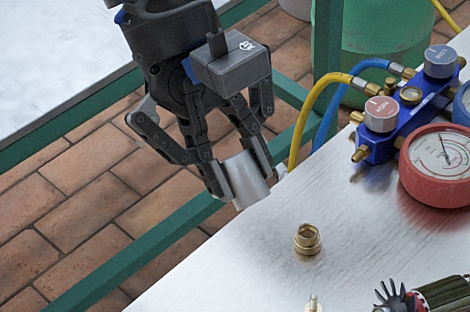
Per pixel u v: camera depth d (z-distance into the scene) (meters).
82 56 1.222
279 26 2.225
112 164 1.916
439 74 1.014
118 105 2.048
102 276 1.445
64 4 1.311
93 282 1.438
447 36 2.161
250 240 0.917
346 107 2.001
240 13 1.332
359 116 1.006
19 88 1.181
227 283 0.880
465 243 0.900
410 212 0.932
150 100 0.679
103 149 1.948
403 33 1.812
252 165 0.705
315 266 0.889
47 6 1.309
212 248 0.913
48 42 1.248
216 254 0.907
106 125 2.002
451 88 1.028
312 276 0.881
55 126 1.172
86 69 1.202
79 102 1.182
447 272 0.876
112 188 1.864
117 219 1.804
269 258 0.900
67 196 1.859
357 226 0.923
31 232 1.791
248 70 0.610
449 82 1.021
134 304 0.869
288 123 1.975
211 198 1.552
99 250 1.748
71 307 1.407
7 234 1.791
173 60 0.678
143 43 0.662
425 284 0.867
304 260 0.895
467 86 1.009
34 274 1.716
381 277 0.876
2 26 1.280
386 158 0.982
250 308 0.858
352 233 0.917
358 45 1.833
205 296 0.871
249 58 0.606
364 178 0.970
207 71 0.612
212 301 0.866
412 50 1.862
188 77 0.675
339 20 1.538
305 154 1.903
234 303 0.863
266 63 0.616
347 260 0.893
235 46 0.619
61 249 1.757
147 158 1.922
